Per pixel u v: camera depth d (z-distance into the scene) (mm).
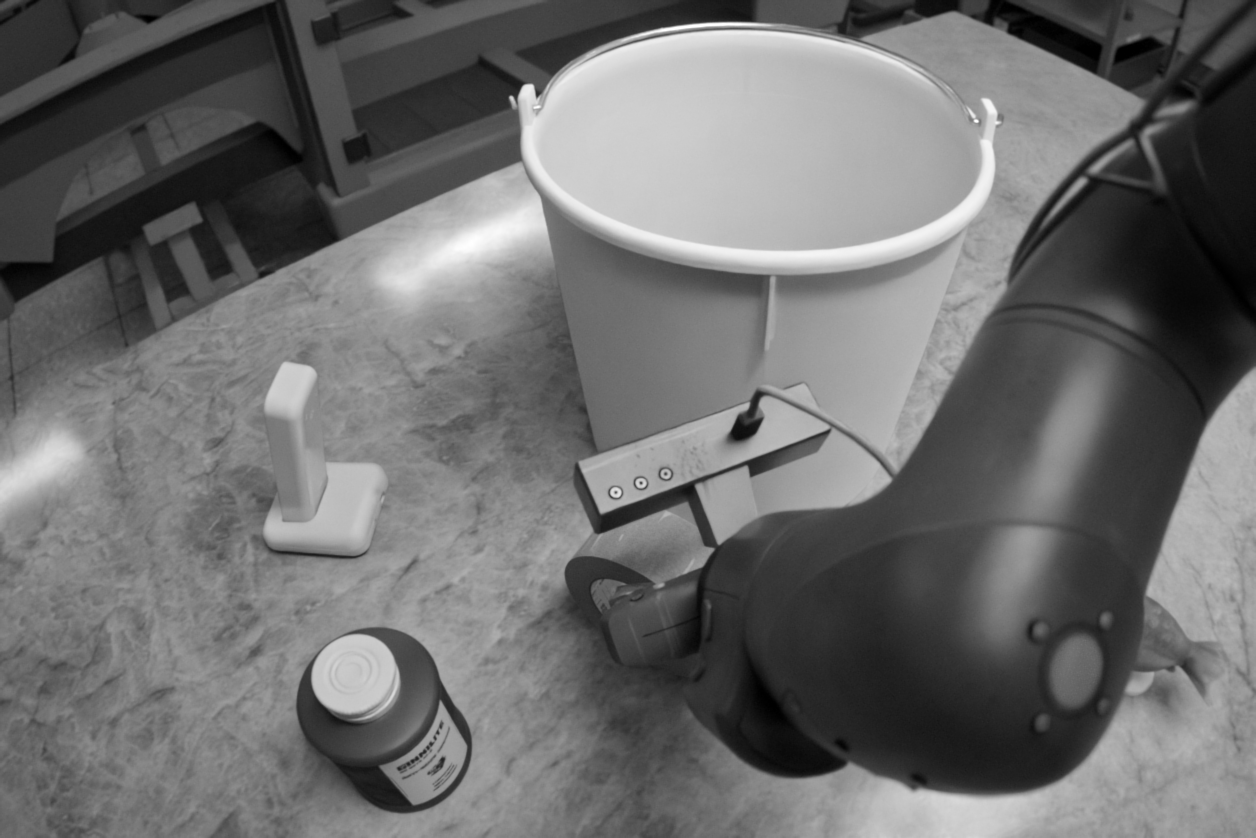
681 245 435
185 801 520
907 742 208
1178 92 3098
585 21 2520
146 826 506
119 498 705
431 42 2268
